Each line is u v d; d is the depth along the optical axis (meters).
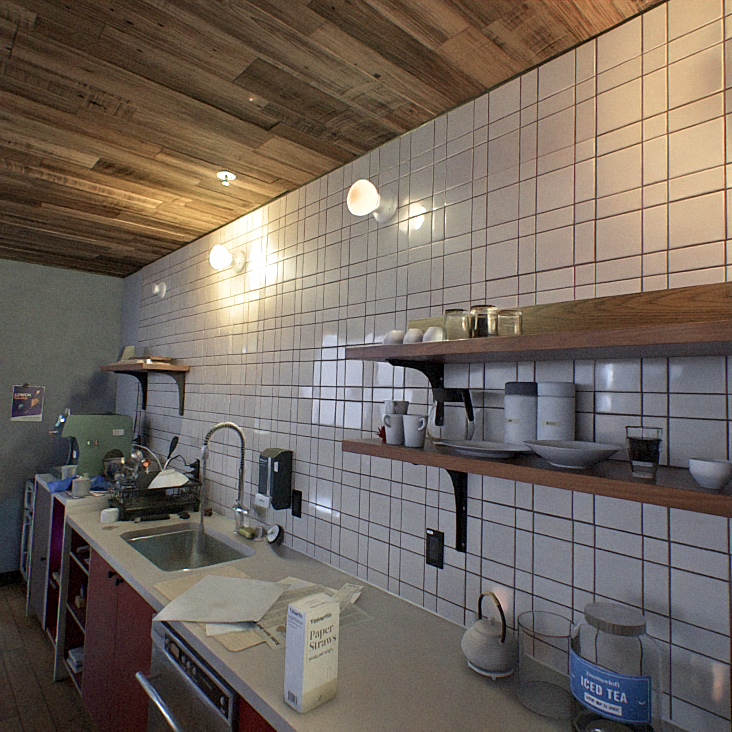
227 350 2.819
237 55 1.442
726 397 1.058
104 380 4.335
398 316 1.809
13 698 2.469
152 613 1.733
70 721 2.314
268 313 2.503
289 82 1.562
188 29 1.343
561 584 1.297
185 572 1.887
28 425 3.962
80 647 2.655
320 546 2.070
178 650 1.504
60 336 4.123
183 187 2.408
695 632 1.072
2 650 2.906
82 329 4.232
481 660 1.230
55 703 2.440
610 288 1.251
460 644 1.406
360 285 1.981
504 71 1.482
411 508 1.704
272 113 1.746
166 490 2.873
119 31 1.359
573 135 1.351
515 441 1.309
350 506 1.942
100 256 3.760
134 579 1.819
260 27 1.328
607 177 1.274
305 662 1.089
